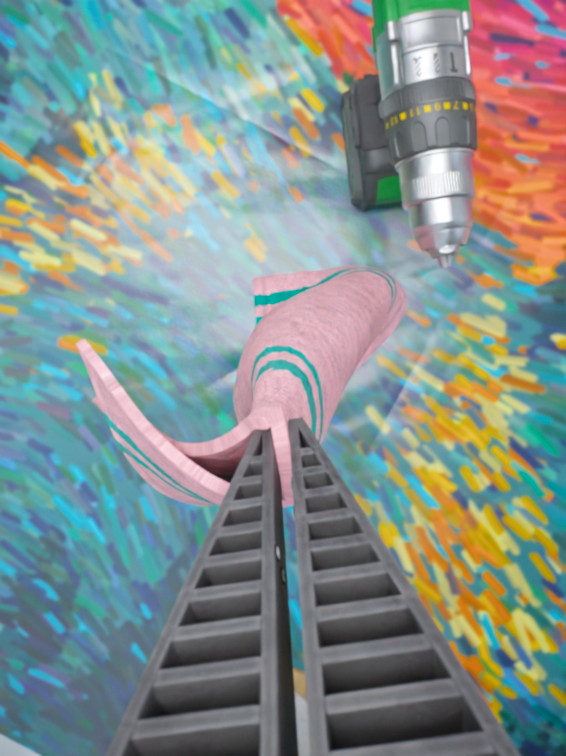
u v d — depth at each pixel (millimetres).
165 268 607
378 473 612
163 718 99
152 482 335
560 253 594
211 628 114
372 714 95
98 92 599
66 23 597
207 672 105
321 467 155
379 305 480
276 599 119
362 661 103
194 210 603
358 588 121
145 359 612
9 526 626
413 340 603
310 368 239
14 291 613
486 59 586
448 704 95
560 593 613
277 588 123
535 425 604
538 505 608
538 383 602
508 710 621
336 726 96
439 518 612
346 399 608
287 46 591
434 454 609
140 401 615
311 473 153
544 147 589
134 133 601
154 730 97
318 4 588
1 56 600
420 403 606
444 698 94
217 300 607
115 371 614
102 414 617
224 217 602
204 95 596
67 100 601
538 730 621
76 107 601
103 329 612
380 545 126
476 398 604
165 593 625
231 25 592
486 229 595
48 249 609
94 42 597
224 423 614
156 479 316
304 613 113
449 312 601
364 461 611
